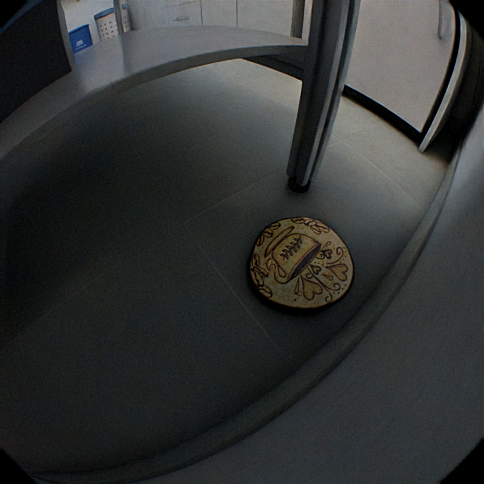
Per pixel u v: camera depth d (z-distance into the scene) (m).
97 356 0.226
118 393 0.204
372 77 0.448
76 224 0.334
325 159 0.408
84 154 0.445
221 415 0.199
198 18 0.774
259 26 0.590
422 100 0.359
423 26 0.186
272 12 0.498
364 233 0.320
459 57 0.160
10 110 0.161
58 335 0.234
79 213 0.347
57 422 0.158
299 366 0.228
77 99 0.106
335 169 0.394
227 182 0.372
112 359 0.227
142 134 0.465
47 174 0.421
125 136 0.467
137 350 0.236
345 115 0.520
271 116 0.492
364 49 0.399
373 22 0.303
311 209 0.343
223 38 0.180
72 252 0.305
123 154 0.428
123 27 0.654
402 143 0.471
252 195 0.357
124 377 0.216
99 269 0.291
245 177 0.378
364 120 0.516
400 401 0.053
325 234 0.300
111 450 0.155
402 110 0.436
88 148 0.457
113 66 0.148
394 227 0.326
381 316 0.174
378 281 0.278
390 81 0.408
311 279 0.267
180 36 0.218
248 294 0.276
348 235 0.318
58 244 0.313
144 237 0.319
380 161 0.417
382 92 0.455
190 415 0.197
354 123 0.499
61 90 0.138
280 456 0.074
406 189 0.375
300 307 0.249
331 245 0.291
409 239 0.313
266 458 0.079
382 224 0.329
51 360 0.212
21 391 0.166
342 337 0.201
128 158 0.419
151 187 0.371
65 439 0.145
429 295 0.110
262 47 0.156
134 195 0.363
